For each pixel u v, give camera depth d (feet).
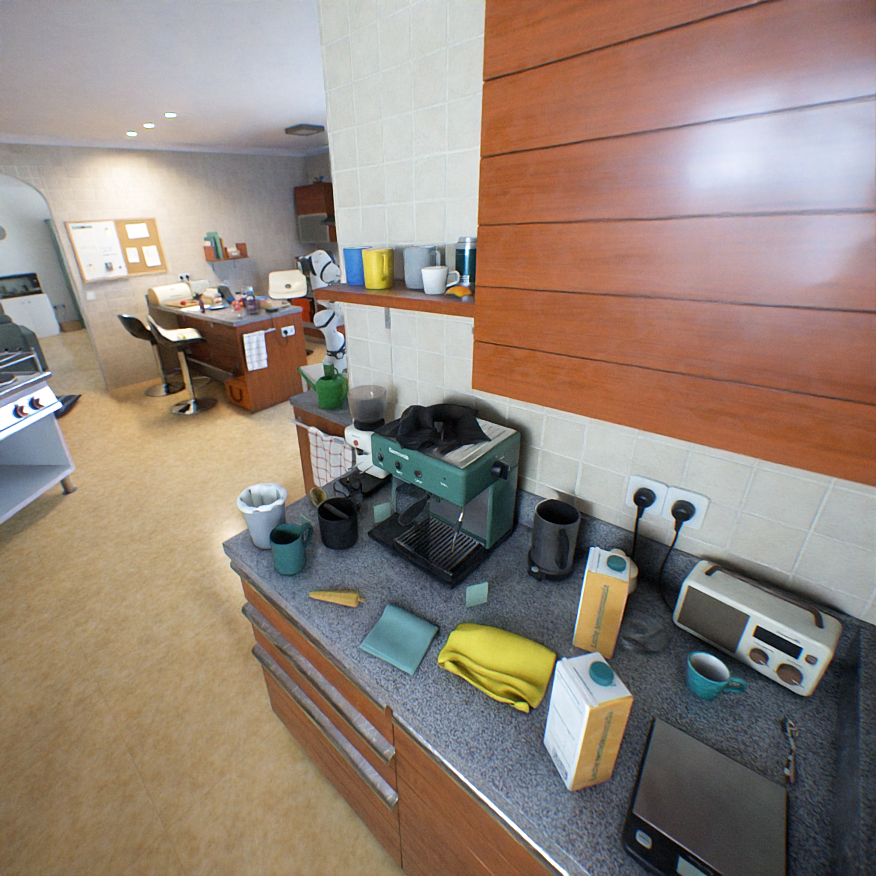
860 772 1.898
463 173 3.357
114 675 5.933
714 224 1.559
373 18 3.451
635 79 1.579
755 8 1.329
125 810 4.539
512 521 3.794
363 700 3.131
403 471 3.409
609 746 2.057
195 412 14.106
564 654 2.822
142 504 9.606
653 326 1.796
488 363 2.407
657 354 1.820
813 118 1.321
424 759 2.769
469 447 3.242
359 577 3.534
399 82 3.477
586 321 1.973
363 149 3.936
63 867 4.160
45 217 26.056
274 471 10.528
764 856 1.864
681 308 1.709
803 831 1.976
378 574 3.551
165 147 15.885
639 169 1.657
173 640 6.379
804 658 2.411
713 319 1.651
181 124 13.169
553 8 1.678
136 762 4.943
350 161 4.085
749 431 1.688
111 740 5.175
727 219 1.531
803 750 2.260
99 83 9.097
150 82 9.251
